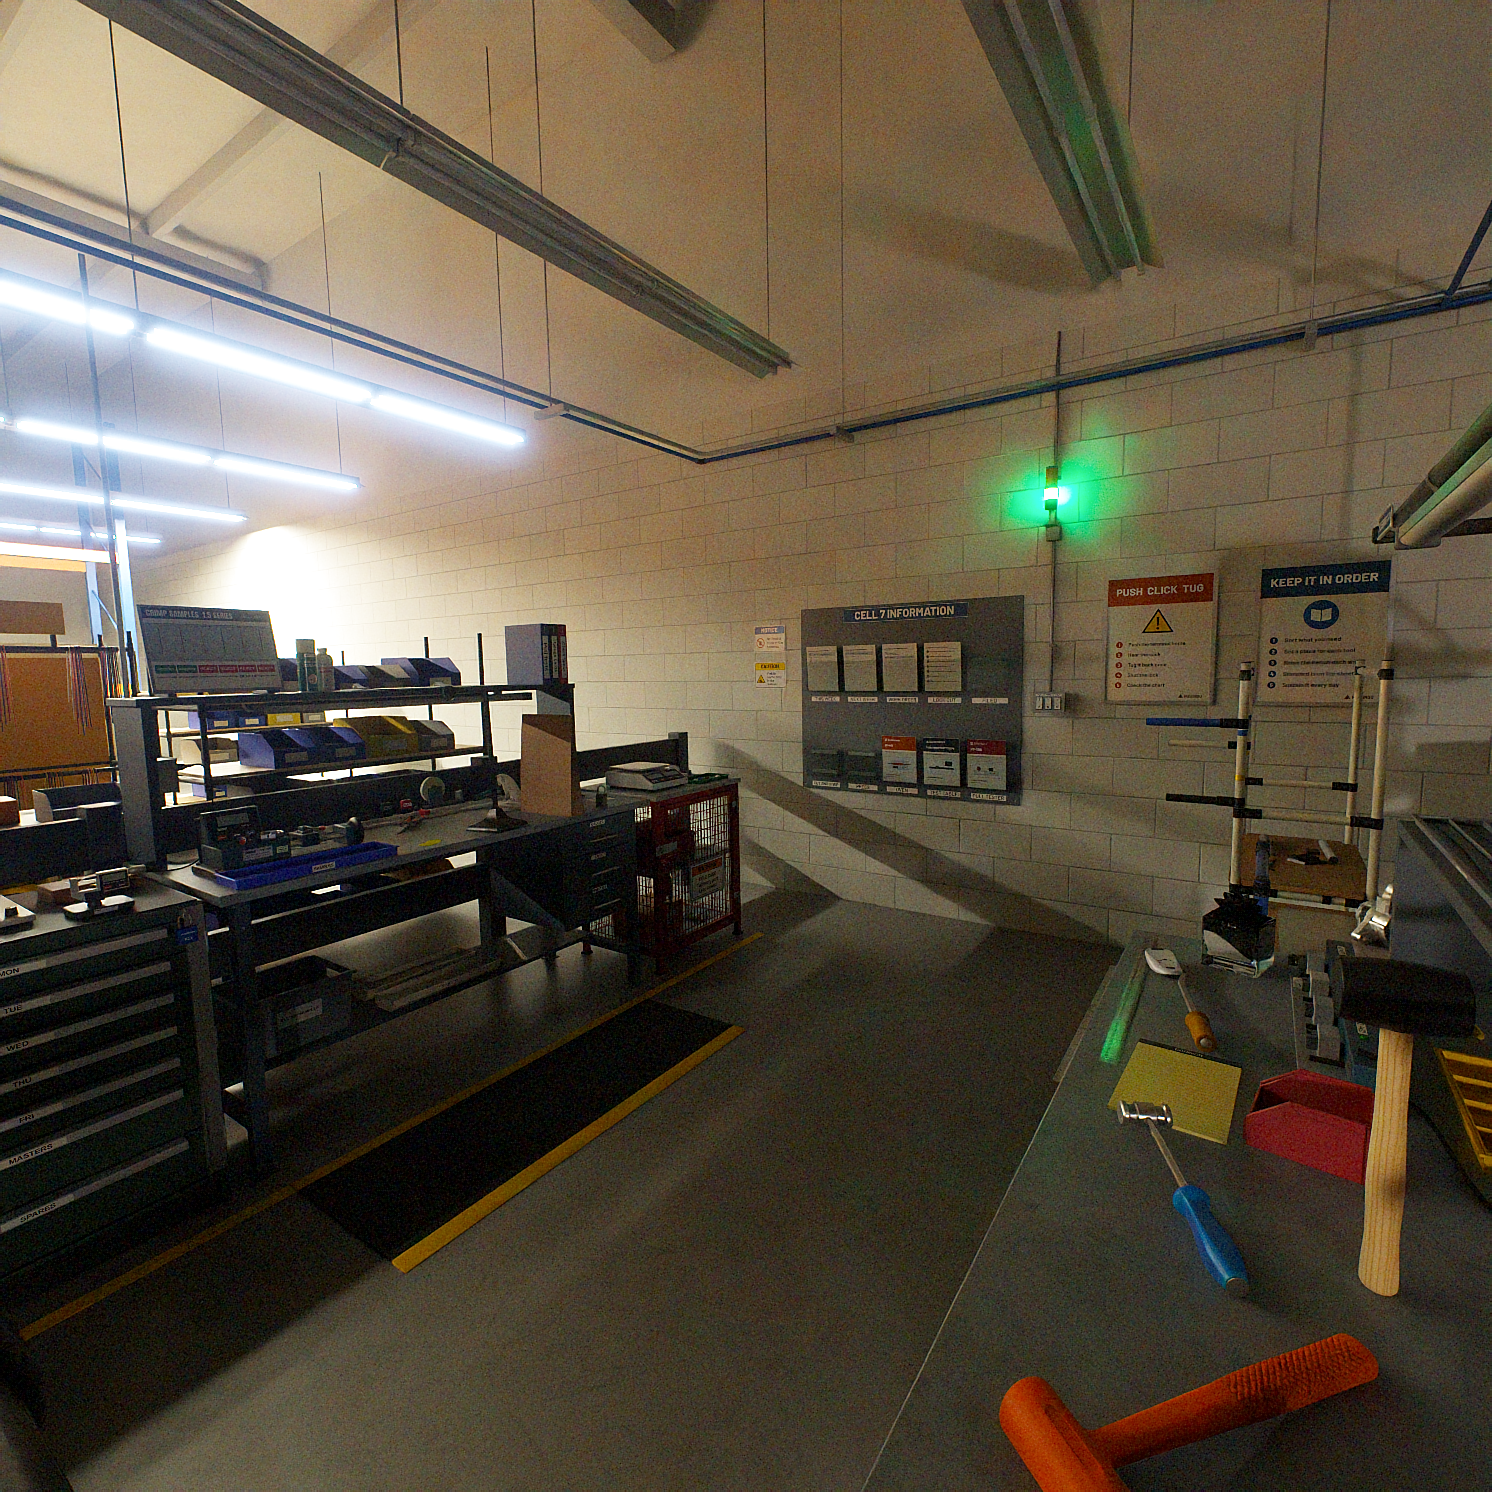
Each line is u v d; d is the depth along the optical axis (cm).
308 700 278.5
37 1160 184.0
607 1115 256.5
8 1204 180.0
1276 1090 101.1
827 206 461.2
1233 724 250.9
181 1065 208.0
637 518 559.2
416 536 714.0
